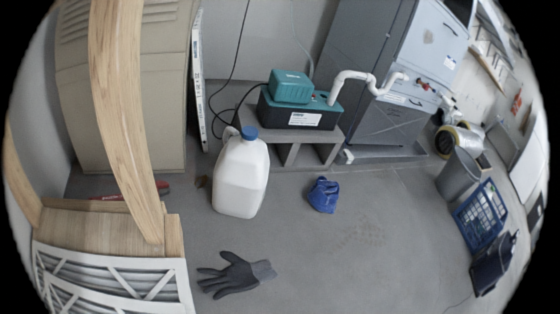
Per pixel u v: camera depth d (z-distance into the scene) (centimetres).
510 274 66.1
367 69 92.0
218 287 54.5
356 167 105.8
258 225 73.2
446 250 80.4
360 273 67.5
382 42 80.1
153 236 39.3
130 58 19.4
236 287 55.7
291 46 129.8
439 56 76.8
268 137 76.1
